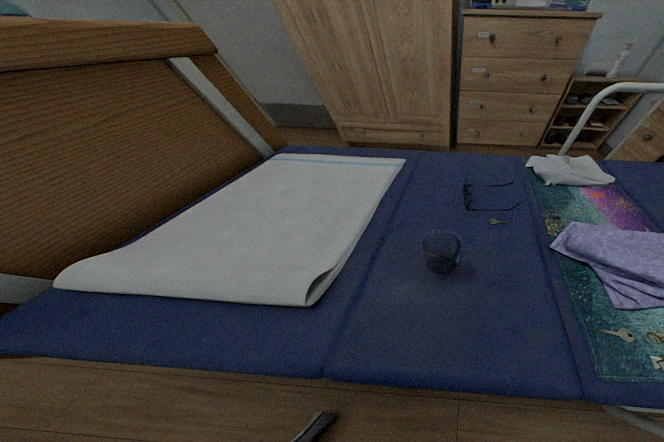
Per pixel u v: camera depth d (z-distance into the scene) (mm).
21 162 302
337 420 562
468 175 586
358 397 598
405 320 291
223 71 534
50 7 1051
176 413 565
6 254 299
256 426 550
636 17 1285
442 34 1087
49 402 576
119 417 557
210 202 468
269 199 480
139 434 535
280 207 460
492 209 477
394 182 551
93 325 277
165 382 613
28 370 627
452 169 609
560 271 356
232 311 295
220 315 291
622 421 573
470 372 248
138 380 615
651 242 330
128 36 373
